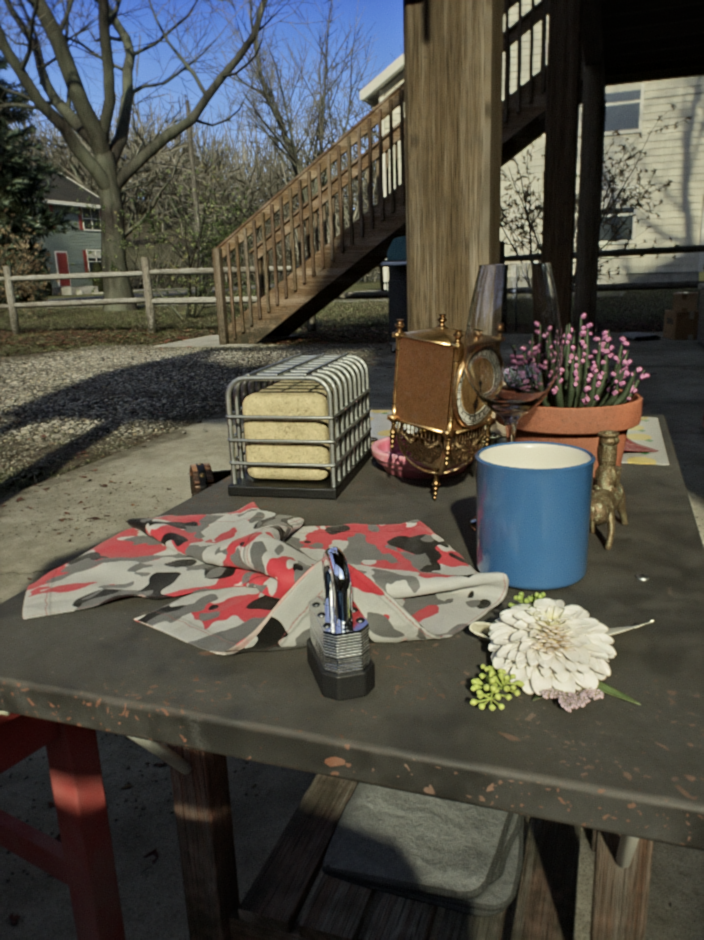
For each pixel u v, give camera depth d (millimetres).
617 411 679
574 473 510
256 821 1137
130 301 11434
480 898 761
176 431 4024
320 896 778
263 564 533
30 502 2829
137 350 8646
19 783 1244
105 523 2552
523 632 414
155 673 444
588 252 6355
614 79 7797
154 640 485
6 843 890
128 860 1070
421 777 363
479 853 811
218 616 510
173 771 732
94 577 585
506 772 348
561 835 848
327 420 777
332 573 404
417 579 519
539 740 368
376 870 795
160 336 10680
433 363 672
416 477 828
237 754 398
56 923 969
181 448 3622
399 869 795
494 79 1185
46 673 449
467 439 704
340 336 9423
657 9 5539
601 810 335
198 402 4946
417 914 752
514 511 519
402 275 7090
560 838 844
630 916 605
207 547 596
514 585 534
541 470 504
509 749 362
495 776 349
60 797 781
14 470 3353
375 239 8056
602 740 367
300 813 898
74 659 464
